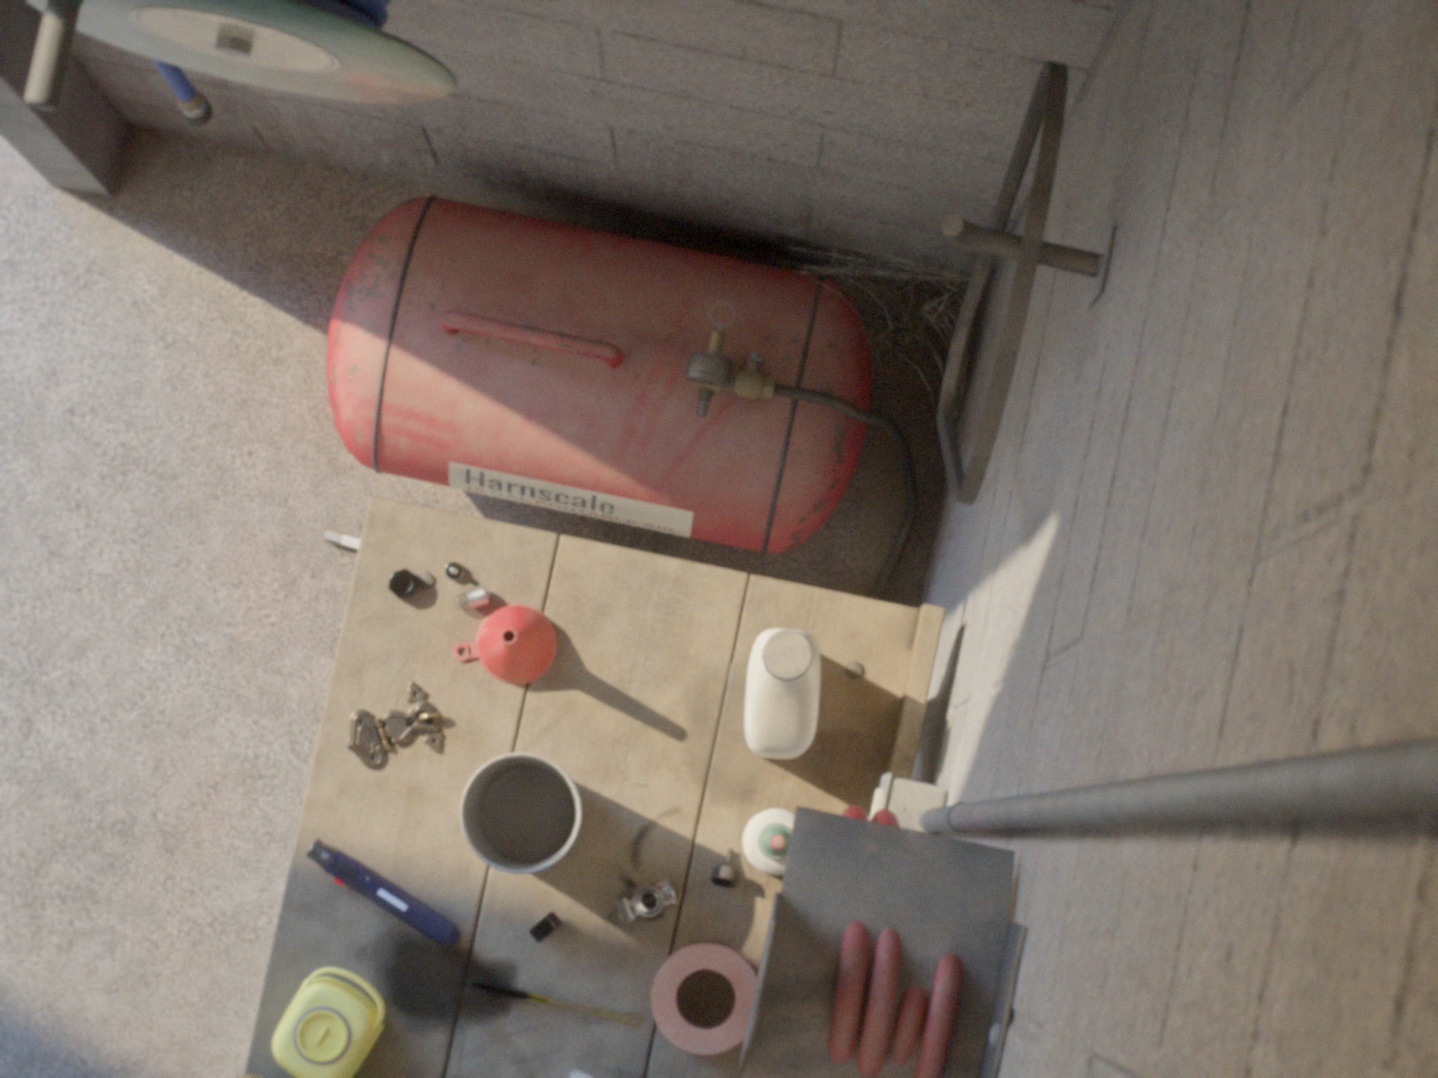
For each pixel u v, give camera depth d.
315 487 3.872
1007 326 2.241
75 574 3.864
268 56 2.504
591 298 3.577
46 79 2.458
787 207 3.576
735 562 3.865
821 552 3.866
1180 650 1.439
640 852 2.963
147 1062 3.820
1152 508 1.669
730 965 2.906
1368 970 0.909
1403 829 0.901
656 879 2.961
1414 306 1.051
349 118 3.590
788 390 3.525
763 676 2.784
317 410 3.880
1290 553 1.192
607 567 2.983
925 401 3.880
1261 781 1.018
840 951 1.913
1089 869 1.611
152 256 3.894
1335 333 1.196
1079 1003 1.542
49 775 3.846
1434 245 1.039
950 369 2.856
